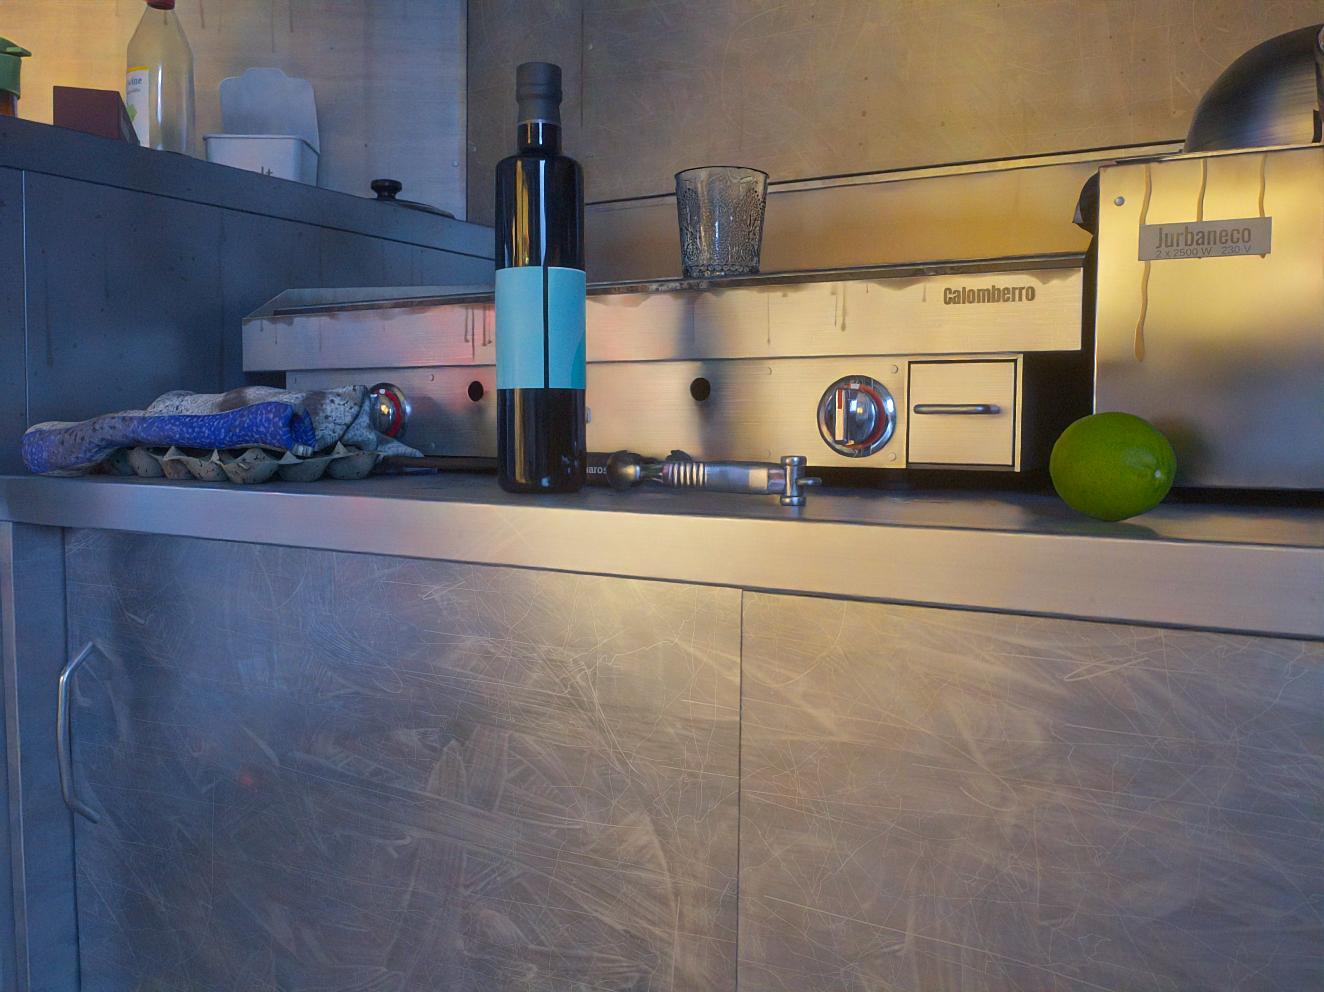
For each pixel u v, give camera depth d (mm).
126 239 1072
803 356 824
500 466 778
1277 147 668
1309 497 798
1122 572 506
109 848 994
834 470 1204
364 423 951
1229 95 740
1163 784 527
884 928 602
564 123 1511
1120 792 537
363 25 1572
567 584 722
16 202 978
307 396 942
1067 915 553
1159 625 500
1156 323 696
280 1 1558
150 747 955
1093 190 774
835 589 577
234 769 899
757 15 1356
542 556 671
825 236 1309
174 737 937
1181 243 686
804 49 1327
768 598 628
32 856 990
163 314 1111
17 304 983
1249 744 508
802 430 849
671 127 1424
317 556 838
